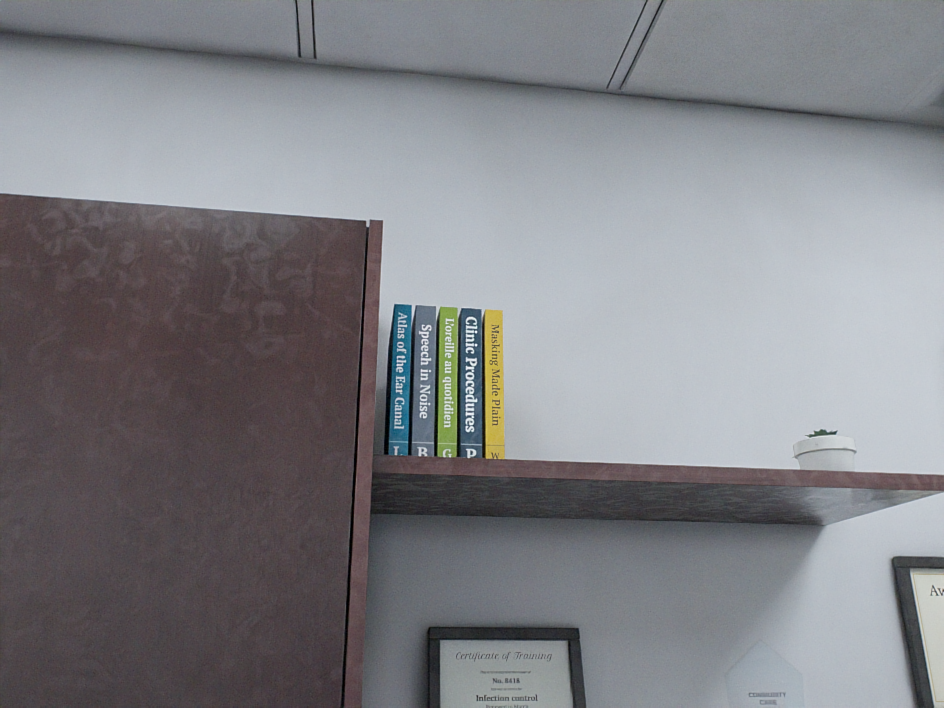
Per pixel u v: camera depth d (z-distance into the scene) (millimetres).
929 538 1418
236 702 873
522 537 1313
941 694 1316
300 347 1022
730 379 1468
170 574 908
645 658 1275
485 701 1193
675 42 1508
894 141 1723
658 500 1180
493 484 1073
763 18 1452
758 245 1579
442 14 1445
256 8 1431
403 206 1492
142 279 1023
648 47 1520
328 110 1540
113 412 960
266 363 1009
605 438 1393
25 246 1015
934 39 1500
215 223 1064
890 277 1599
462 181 1530
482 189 1530
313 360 1019
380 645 1224
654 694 1258
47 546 899
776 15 1445
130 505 927
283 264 1058
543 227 1521
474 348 1149
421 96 1583
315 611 917
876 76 1596
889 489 1105
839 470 1210
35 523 905
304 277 1056
